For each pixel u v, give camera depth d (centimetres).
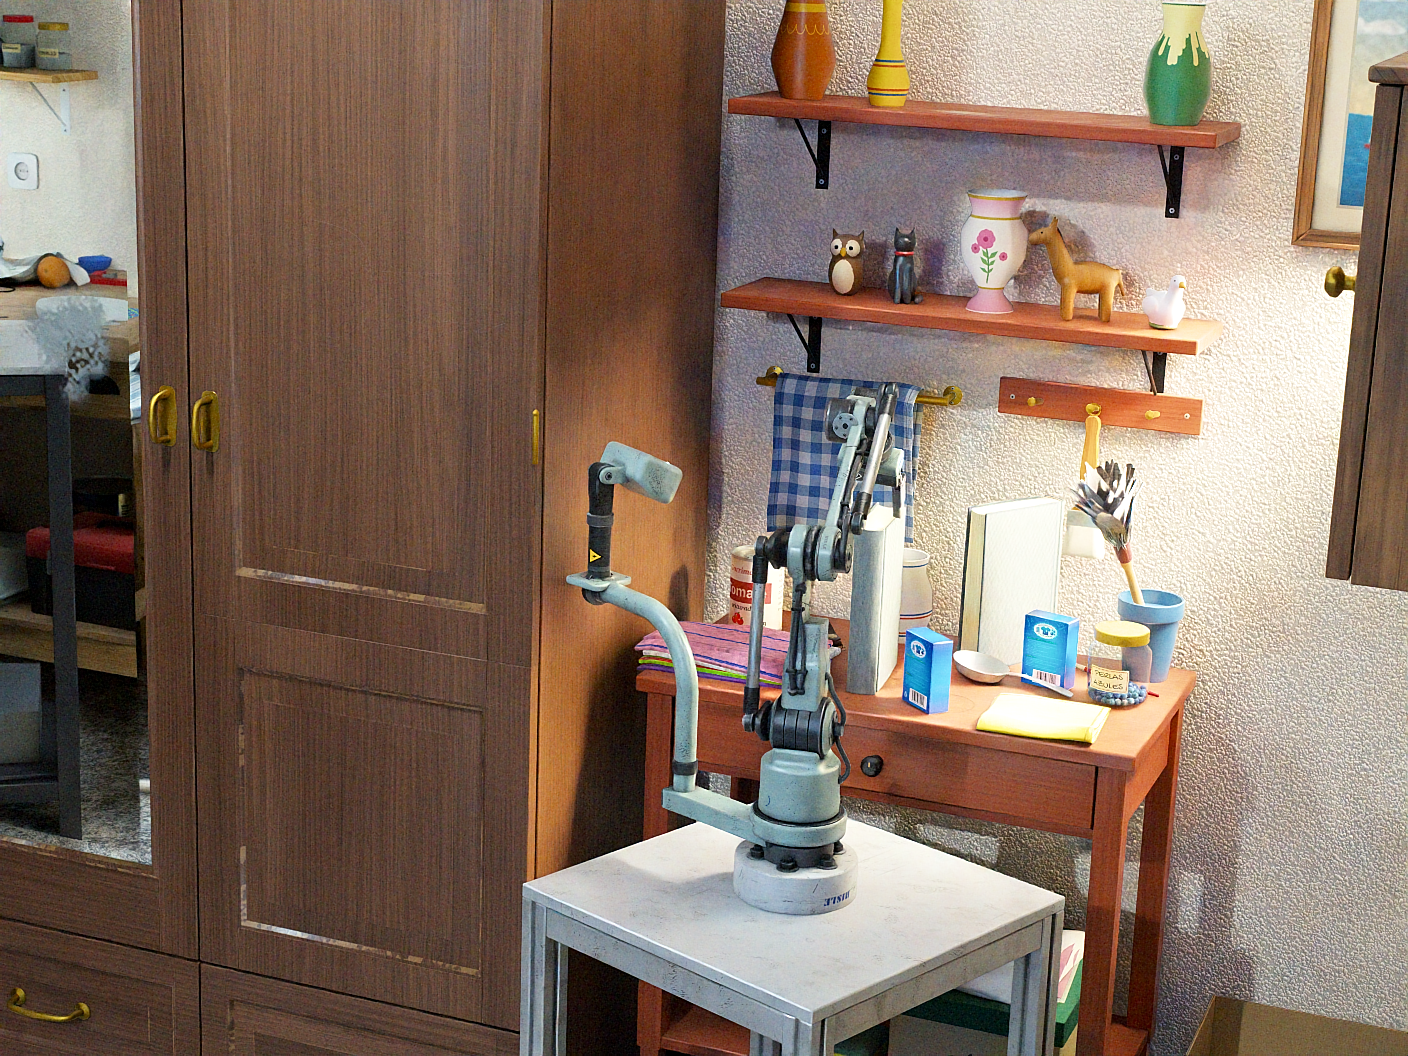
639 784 347.8
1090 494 317.5
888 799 318.4
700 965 267.5
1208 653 337.3
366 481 312.3
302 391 312.8
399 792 321.0
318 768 325.0
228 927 336.4
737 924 277.4
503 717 312.3
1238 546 332.4
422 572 312.3
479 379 303.5
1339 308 320.2
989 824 355.3
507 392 301.6
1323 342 322.0
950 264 338.7
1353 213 316.0
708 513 361.1
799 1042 259.8
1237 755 339.0
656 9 318.5
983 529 328.4
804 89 328.6
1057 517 334.7
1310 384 323.8
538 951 286.3
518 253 296.8
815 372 349.3
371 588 316.2
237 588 323.3
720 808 287.5
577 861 330.5
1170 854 342.7
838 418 288.4
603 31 304.3
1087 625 342.9
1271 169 319.5
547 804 318.8
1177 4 308.0
